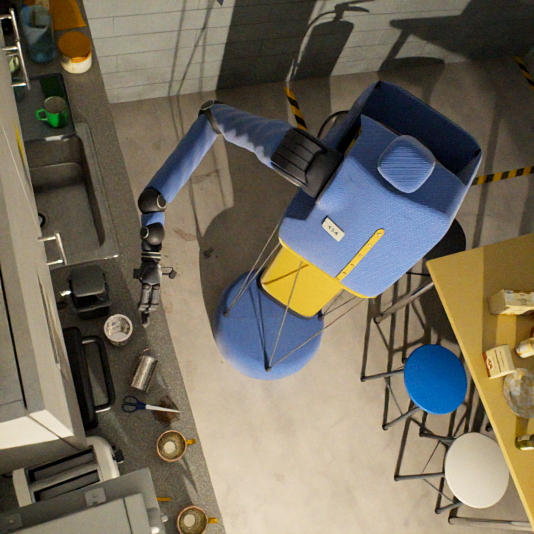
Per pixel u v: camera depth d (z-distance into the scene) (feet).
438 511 8.871
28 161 6.801
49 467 4.961
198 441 5.713
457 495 7.651
